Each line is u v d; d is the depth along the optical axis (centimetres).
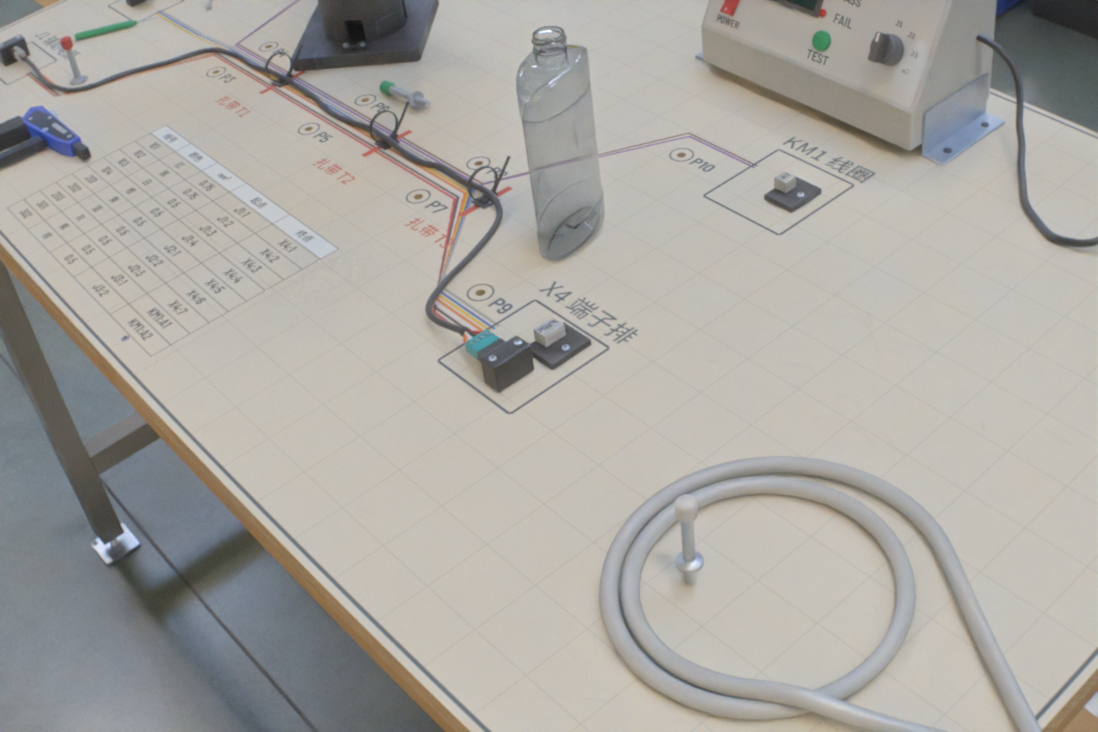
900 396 95.2
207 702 185.0
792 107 126.3
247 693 185.7
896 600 80.8
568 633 82.6
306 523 92.0
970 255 106.6
